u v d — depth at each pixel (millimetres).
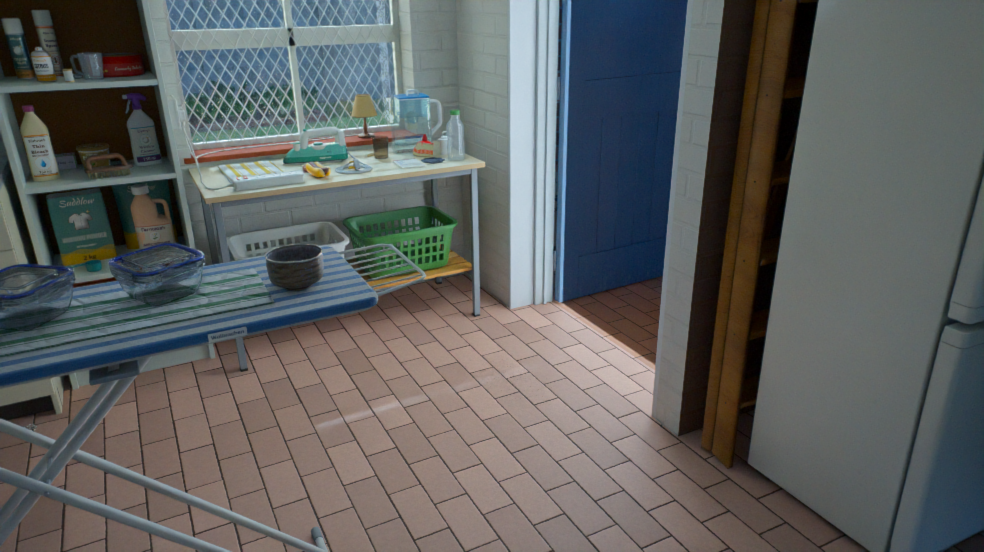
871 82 1699
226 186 2740
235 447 2481
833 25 1759
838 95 1780
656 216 3698
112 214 3025
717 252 2283
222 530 2106
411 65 3429
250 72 9466
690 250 2263
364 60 10100
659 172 3607
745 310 2156
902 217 1692
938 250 1633
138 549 2045
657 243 3752
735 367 2229
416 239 3225
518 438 2501
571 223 3419
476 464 2369
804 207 1928
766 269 2422
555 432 2532
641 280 3783
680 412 2464
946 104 1560
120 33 2827
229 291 1521
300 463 2390
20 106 2760
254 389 2836
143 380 2918
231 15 9149
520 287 3486
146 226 2865
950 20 1524
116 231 3054
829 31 1771
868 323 1824
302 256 1588
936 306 1661
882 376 1818
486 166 3448
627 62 3285
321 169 2870
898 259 1720
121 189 2942
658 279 3830
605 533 2067
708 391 2355
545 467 2349
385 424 2593
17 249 2504
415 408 2688
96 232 2868
